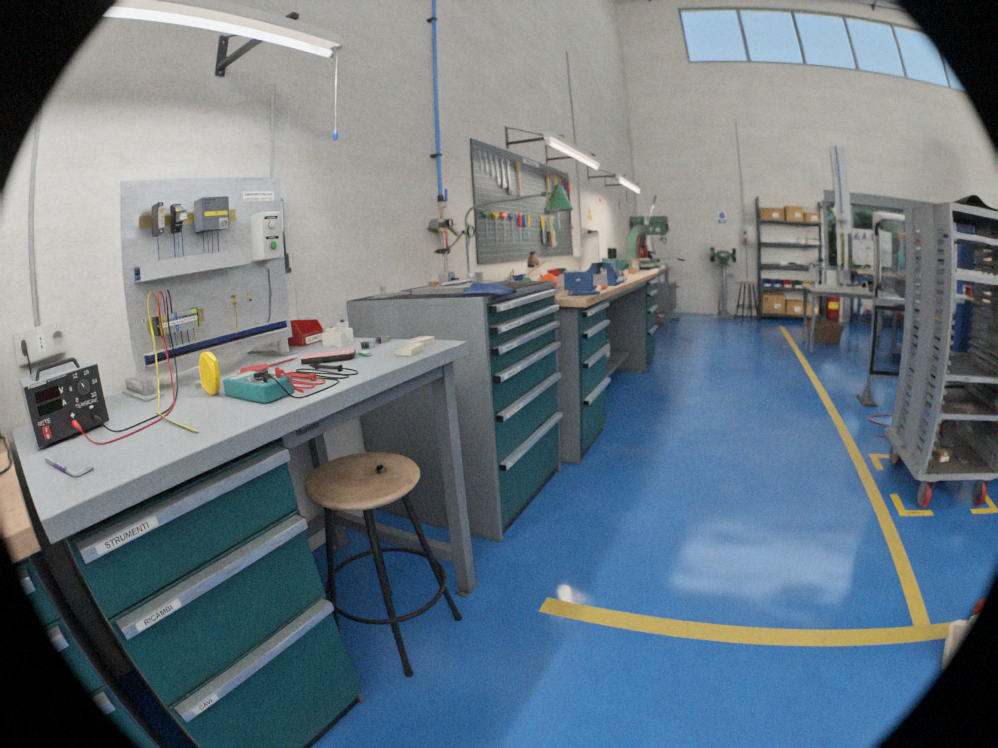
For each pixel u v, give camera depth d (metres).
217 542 0.700
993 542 1.089
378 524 1.733
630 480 2.342
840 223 6.132
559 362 2.487
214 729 0.596
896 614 1.026
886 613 1.052
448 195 2.632
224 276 1.155
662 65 6.873
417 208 2.383
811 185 6.329
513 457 1.899
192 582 0.623
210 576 0.650
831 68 5.485
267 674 0.759
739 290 7.366
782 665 1.019
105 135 0.886
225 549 0.715
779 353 4.710
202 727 0.572
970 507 1.388
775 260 6.956
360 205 2.000
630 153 7.283
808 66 5.685
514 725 0.987
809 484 2.023
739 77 6.343
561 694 1.089
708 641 1.204
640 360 4.345
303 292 1.755
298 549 0.883
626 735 0.912
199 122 1.197
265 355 1.401
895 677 0.782
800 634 1.118
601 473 2.449
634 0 6.657
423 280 2.483
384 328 1.888
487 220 3.064
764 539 1.673
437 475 1.950
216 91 1.223
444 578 1.338
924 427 1.584
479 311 1.680
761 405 3.209
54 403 0.624
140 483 0.537
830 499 1.847
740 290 6.886
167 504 0.595
